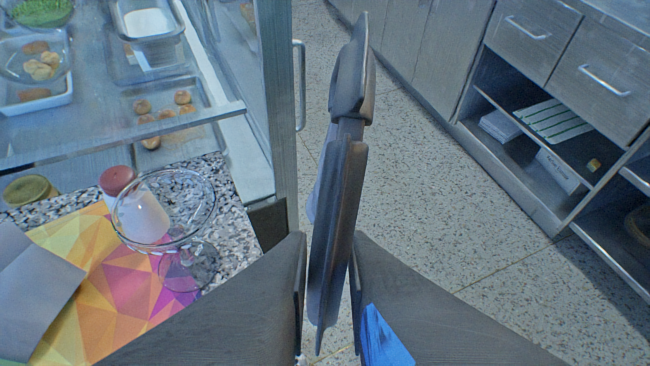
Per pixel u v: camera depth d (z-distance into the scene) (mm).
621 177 1352
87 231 512
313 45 2601
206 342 68
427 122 2142
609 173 1292
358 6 2394
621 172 1265
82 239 504
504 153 1796
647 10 1141
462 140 2014
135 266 483
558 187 1675
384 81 2373
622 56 1126
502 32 1479
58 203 540
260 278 92
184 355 65
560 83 1327
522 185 1682
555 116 1639
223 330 72
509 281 1537
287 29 545
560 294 1512
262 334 71
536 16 1332
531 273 1565
